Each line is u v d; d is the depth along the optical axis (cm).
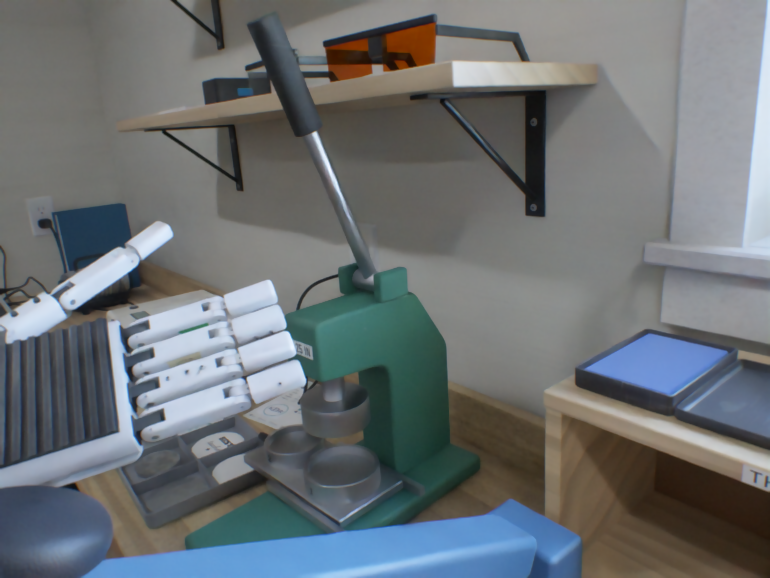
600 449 47.4
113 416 28.3
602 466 48.1
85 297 35.9
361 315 57.1
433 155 73.8
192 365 31.2
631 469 51.8
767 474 31.8
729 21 44.3
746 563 46.2
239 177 116.2
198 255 144.4
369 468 62.8
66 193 175.1
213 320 33.6
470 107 67.5
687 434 35.8
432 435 67.9
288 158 101.1
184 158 137.3
